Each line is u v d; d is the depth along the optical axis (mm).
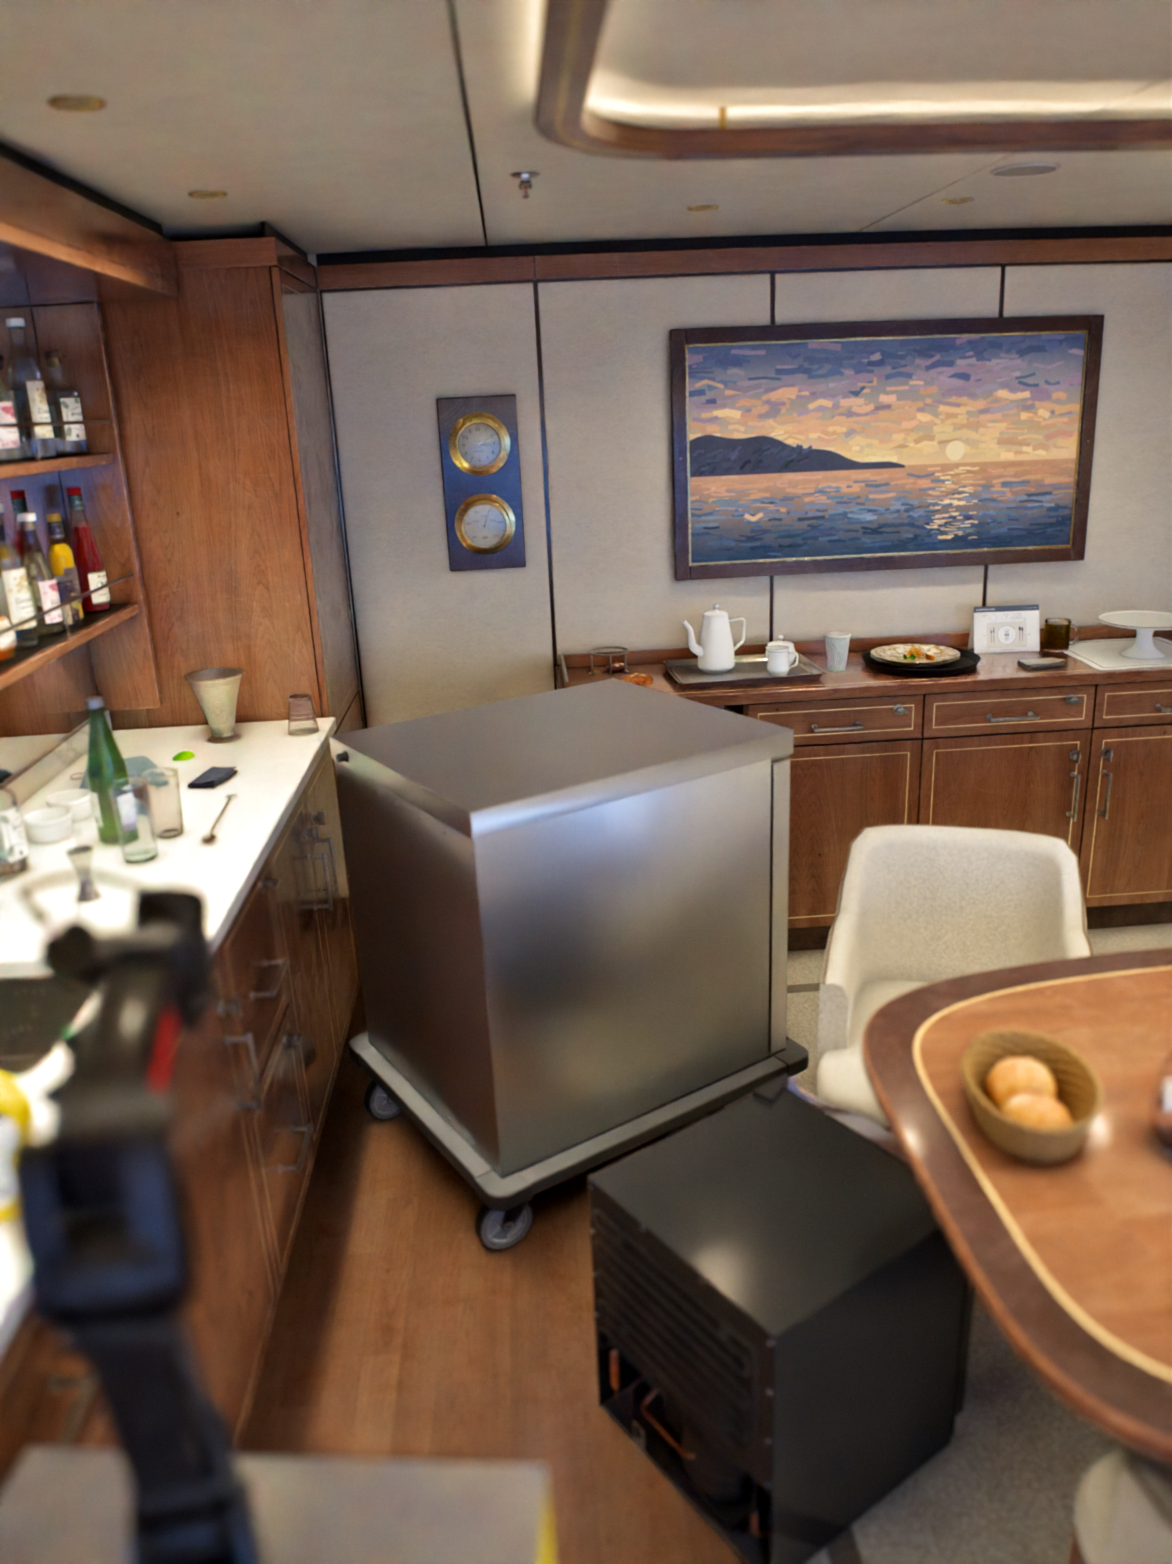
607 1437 1934
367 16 1330
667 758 2299
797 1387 1558
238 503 2881
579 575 3597
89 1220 670
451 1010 2329
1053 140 1865
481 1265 2347
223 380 2787
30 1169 634
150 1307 654
